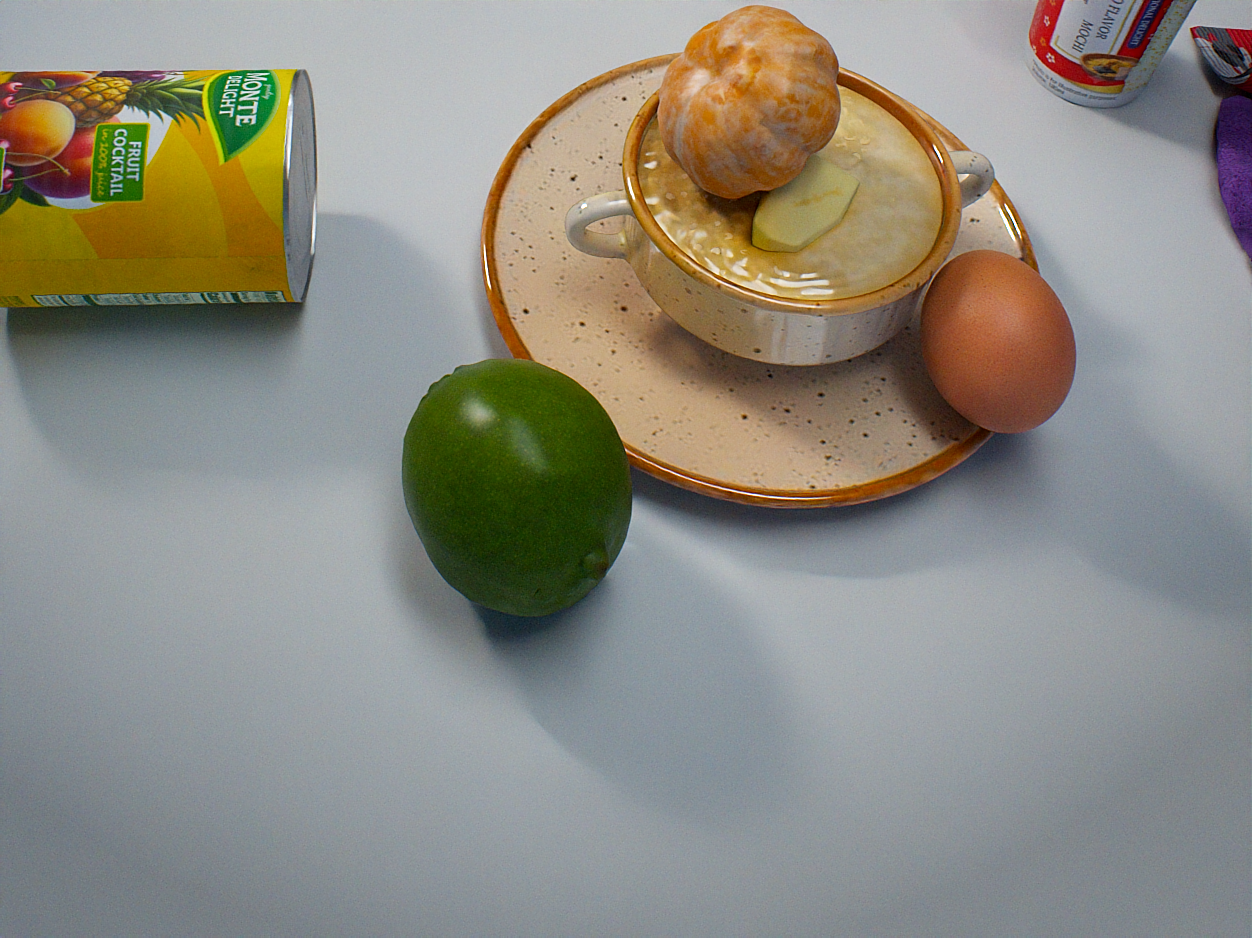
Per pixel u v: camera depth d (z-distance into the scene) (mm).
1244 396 440
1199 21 577
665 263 410
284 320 443
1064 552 398
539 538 340
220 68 527
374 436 414
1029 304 390
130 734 348
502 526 339
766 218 408
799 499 388
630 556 390
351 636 370
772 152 391
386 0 561
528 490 340
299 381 427
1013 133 522
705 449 403
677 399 419
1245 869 338
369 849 332
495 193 465
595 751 351
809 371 433
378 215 477
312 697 357
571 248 460
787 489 392
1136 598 389
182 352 432
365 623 372
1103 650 377
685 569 388
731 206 420
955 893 331
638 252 425
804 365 413
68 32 537
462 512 343
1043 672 372
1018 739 359
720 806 343
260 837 333
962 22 568
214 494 398
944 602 385
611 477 352
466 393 360
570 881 329
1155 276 475
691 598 382
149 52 531
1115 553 398
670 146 411
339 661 365
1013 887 333
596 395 415
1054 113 531
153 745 347
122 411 416
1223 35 565
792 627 377
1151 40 504
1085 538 401
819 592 385
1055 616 383
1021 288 393
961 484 412
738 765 350
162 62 528
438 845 333
